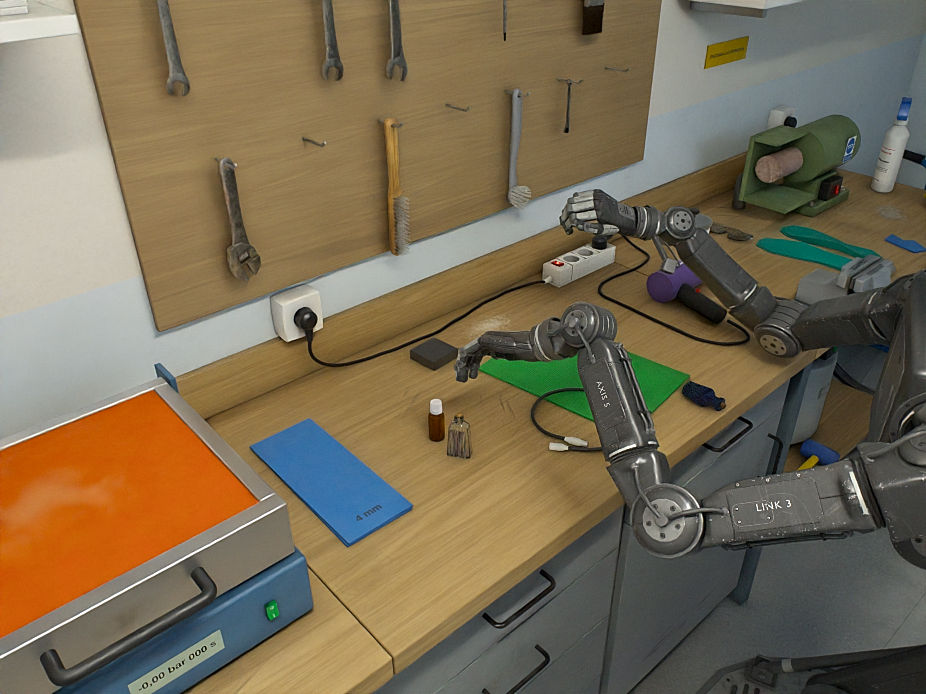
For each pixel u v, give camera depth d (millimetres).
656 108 1977
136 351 1266
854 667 1487
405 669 1090
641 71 1847
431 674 1145
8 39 778
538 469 1265
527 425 1366
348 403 1427
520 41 1547
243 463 980
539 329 1130
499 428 1359
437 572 1080
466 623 1156
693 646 2012
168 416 1071
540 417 1385
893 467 847
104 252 1167
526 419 1381
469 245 1704
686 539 934
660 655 1843
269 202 1304
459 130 1529
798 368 1563
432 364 1511
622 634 1617
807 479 895
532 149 1695
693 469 1526
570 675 1511
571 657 1480
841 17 2458
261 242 1324
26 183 1059
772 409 1702
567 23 1616
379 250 1510
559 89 1678
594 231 1395
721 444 1576
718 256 1463
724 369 1514
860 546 2304
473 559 1100
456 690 1217
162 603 848
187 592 866
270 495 929
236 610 916
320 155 1336
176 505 920
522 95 1539
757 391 1458
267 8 1172
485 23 1469
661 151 2068
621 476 1003
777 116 2365
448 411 1403
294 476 1243
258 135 1243
